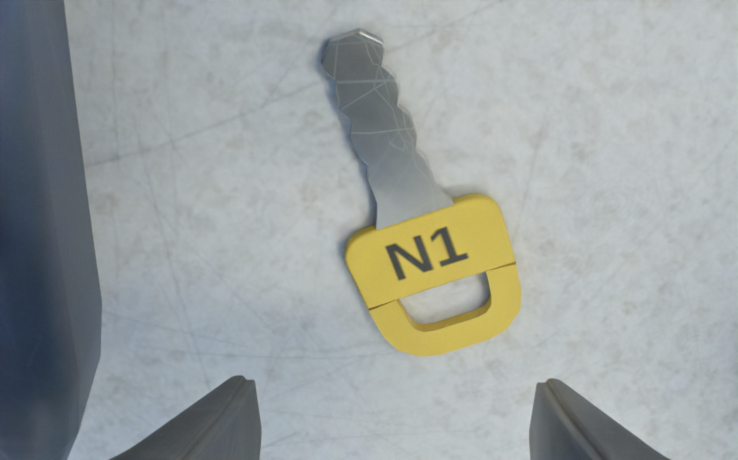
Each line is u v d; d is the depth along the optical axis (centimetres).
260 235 17.0
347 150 16.5
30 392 14.2
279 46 15.7
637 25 15.7
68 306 14.3
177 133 16.2
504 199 16.9
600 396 18.6
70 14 15.4
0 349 13.8
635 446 10.7
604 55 15.9
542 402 13.4
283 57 15.8
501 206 16.9
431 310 17.7
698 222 17.2
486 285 17.5
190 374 18.1
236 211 16.8
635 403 18.7
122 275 17.3
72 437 15.0
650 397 18.6
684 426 18.9
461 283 17.5
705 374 18.5
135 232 16.9
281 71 15.9
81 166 15.2
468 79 16.0
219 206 16.8
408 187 16.5
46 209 13.5
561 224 17.1
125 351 17.9
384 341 18.0
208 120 16.2
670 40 15.8
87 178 16.5
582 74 16.0
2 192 12.9
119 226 16.9
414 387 18.4
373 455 19.0
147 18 15.5
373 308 17.4
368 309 17.7
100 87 15.9
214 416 11.9
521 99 16.2
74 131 14.8
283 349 18.0
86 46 15.6
